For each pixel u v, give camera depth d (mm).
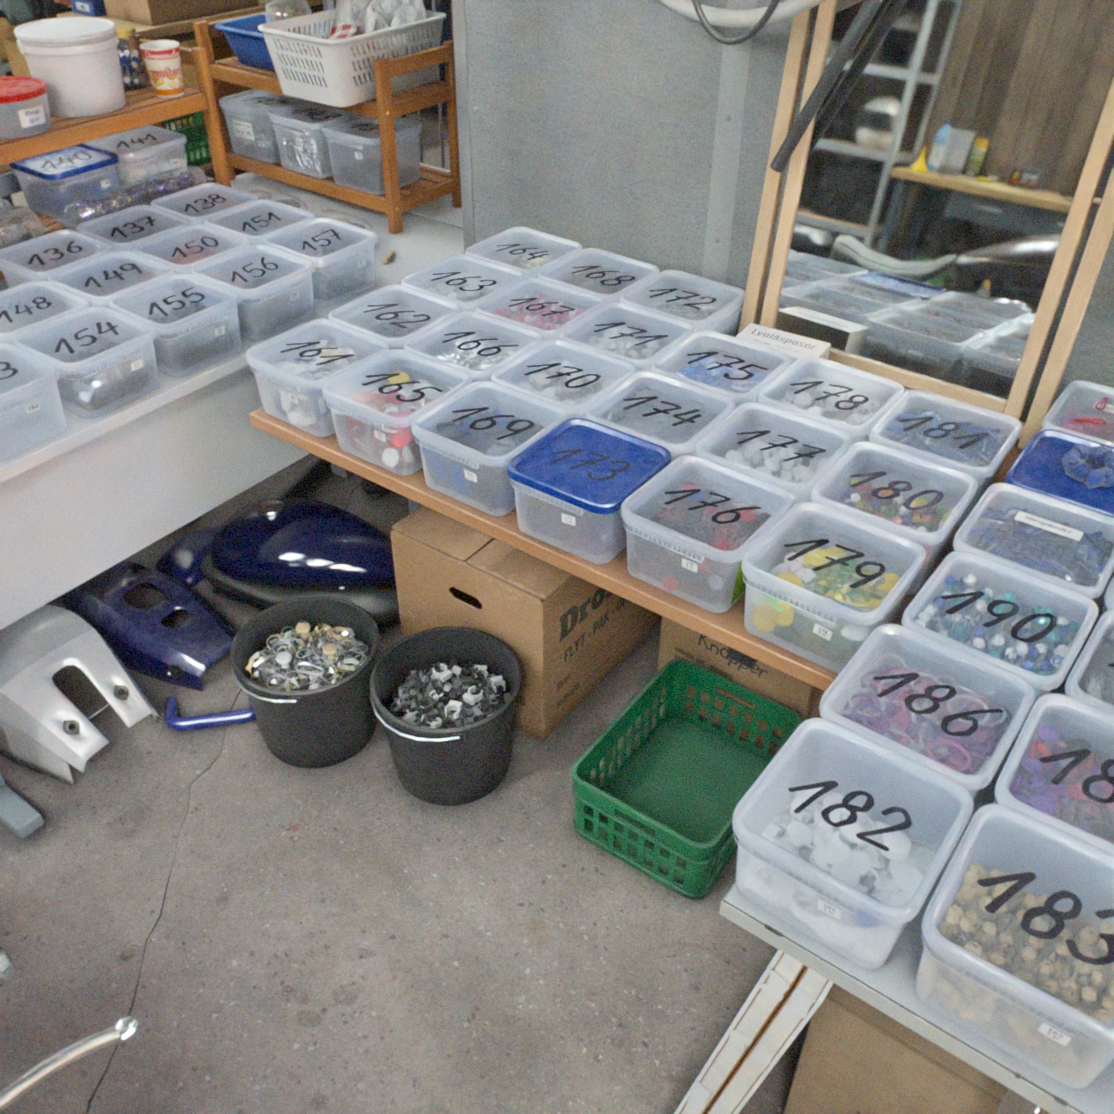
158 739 2280
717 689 2266
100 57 2371
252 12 4563
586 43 2089
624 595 1551
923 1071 1343
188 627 2436
